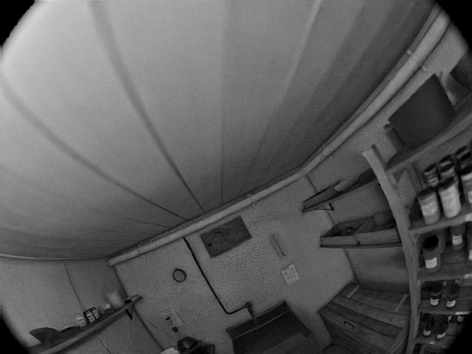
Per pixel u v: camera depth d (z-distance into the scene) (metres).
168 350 0.725
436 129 0.167
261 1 0.105
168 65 0.152
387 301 0.532
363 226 0.767
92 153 0.195
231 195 1.076
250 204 1.275
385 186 0.393
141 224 0.677
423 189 0.276
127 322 0.681
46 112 0.081
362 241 0.712
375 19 0.116
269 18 0.133
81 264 0.619
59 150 0.139
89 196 0.279
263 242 1.186
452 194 0.137
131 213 0.506
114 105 0.157
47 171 0.140
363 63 0.284
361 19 0.127
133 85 0.149
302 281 1.092
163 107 0.212
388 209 0.679
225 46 0.161
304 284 1.085
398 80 0.317
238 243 1.151
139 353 0.516
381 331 0.347
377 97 0.468
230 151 0.472
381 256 0.779
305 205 1.217
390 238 0.507
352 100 0.522
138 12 0.070
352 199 0.973
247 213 1.250
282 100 0.343
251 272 1.099
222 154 0.468
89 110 0.134
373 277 0.875
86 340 0.252
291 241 1.204
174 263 1.066
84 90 0.107
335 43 0.199
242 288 1.052
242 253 1.144
